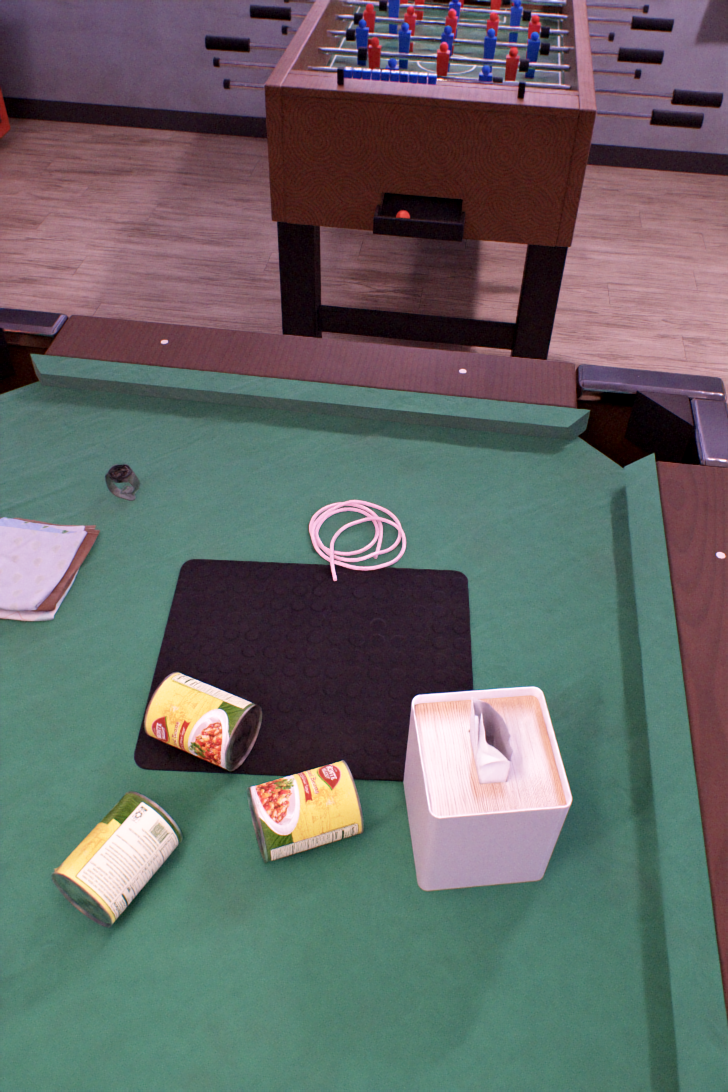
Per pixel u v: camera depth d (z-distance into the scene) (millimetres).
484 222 2284
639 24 2746
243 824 969
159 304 3118
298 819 902
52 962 866
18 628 1146
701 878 900
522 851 880
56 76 4057
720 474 1329
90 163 3889
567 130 2106
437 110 2113
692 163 3956
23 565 1204
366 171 2234
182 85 4013
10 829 958
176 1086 796
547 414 1422
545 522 1307
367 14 2693
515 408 1429
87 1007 839
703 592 1166
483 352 2967
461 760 865
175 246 3404
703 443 1376
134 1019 833
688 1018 811
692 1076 779
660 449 1483
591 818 985
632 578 1235
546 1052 823
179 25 3844
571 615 1186
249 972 864
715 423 1411
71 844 948
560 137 2119
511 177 2198
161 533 1270
